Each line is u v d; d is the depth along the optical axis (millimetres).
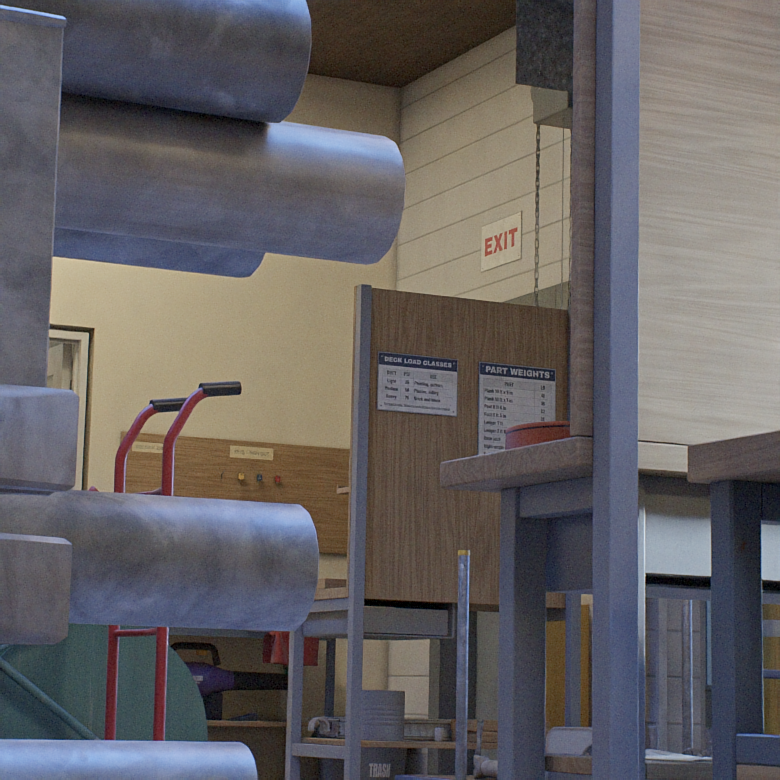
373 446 7255
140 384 9098
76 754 999
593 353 2588
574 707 7396
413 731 7466
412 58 9392
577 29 2655
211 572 775
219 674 8742
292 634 7517
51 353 9213
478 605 7461
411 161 9674
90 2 711
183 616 780
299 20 744
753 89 2747
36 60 621
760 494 2268
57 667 4973
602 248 2589
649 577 2713
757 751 2170
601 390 2560
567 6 7827
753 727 2221
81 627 5011
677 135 2686
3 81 616
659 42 2695
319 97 9663
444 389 7399
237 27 733
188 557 772
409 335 7375
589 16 2655
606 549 2517
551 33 7799
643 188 2653
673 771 2588
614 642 2494
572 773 2724
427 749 8996
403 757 8966
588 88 2639
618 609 2503
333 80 9706
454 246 9210
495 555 7396
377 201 776
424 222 9495
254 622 794
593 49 2651
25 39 621
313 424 9417
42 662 4960
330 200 768
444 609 7393
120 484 4846
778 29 2778
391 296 7367
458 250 9173
